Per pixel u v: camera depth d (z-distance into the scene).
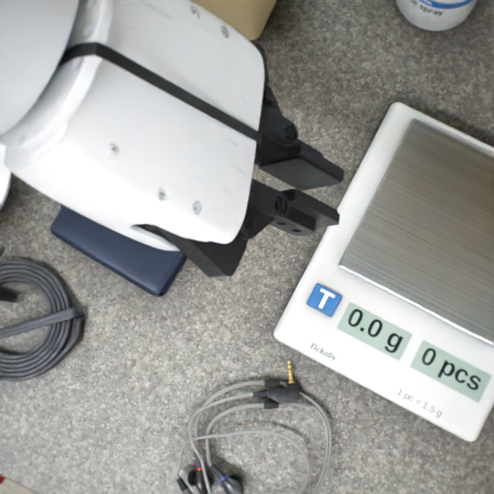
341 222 0.528
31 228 0.578
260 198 0.324
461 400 0.505
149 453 0.548
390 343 0.513
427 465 0.533
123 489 0.545
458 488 0.529
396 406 0.540
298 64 0.582
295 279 0.558
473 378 0.506
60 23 0.225
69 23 0.227
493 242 0.512
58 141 0.242
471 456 0.532
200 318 0.559
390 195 0.521
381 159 0.532
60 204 0.579
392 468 0.534
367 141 0.570
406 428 0.538
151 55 0.267
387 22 0.582
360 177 0.532
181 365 0.555
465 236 0.514
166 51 0.274
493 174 0.518
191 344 0.557
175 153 0.274
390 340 0.513
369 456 0.537
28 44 0.219
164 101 0.270
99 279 0.569
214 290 0.561
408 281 0.512
